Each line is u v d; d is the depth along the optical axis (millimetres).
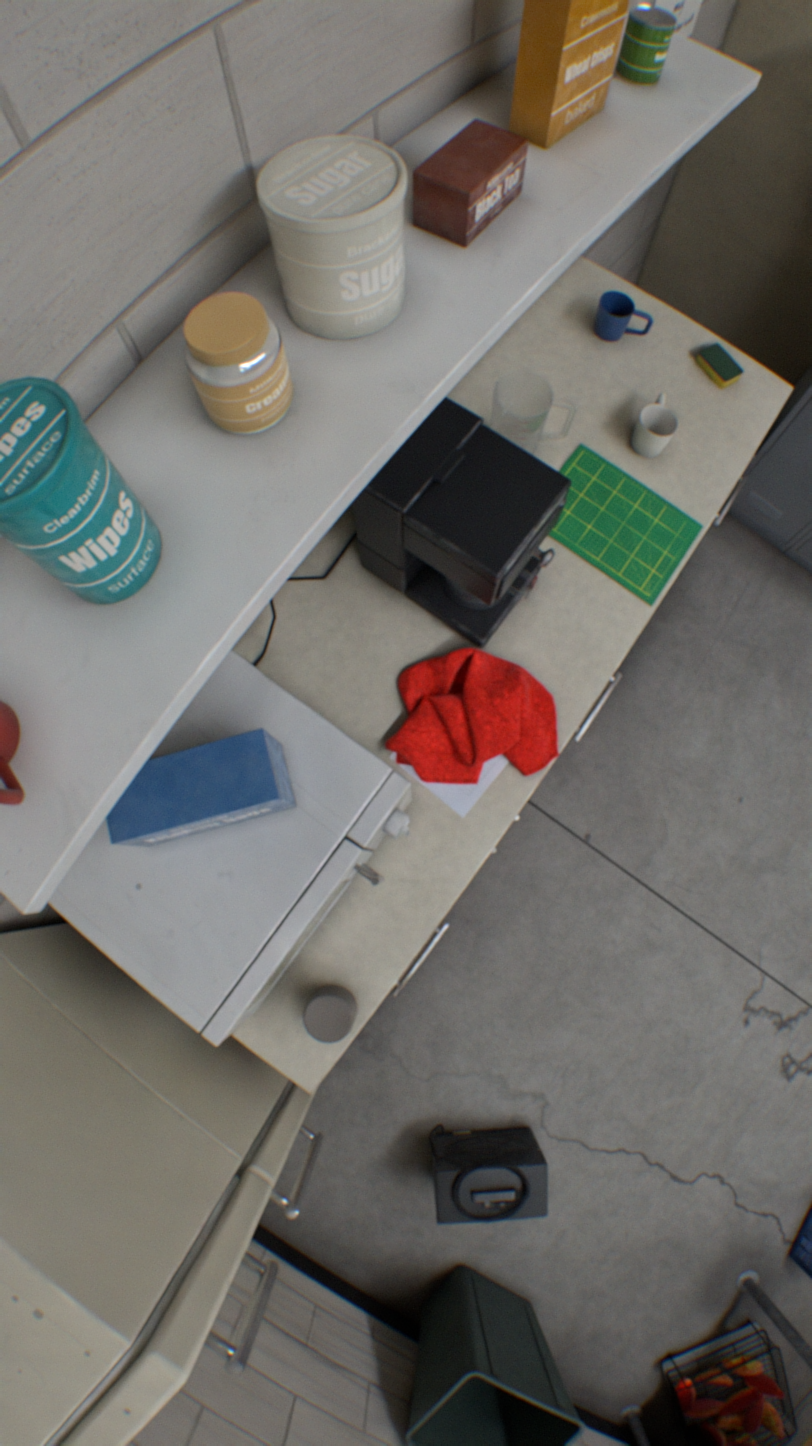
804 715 2178
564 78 604
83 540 480
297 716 976
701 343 1401
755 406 1374
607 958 2048
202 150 502
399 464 968
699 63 752
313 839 947
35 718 577
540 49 572
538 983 2036
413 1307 1851
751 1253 1872
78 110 380
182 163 497
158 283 583
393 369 636
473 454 985
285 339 643
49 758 571
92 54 351
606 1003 2025
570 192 686
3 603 595
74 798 565
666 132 714
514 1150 1797
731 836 2111
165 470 617
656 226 1878
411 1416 1327
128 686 582
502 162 599
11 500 397
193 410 628
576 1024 2014
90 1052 943
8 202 393
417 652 1271
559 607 1287
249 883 937
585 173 693
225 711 976
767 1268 1860
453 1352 1443
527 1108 1970
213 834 947
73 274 493
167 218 532
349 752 967
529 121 673
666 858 2099
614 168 696
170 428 625
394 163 503
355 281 563
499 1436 1410
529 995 2030
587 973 2041
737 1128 1951
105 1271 562
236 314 516
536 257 665
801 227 1571
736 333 2072
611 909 2073
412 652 1271
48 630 590
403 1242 1893
